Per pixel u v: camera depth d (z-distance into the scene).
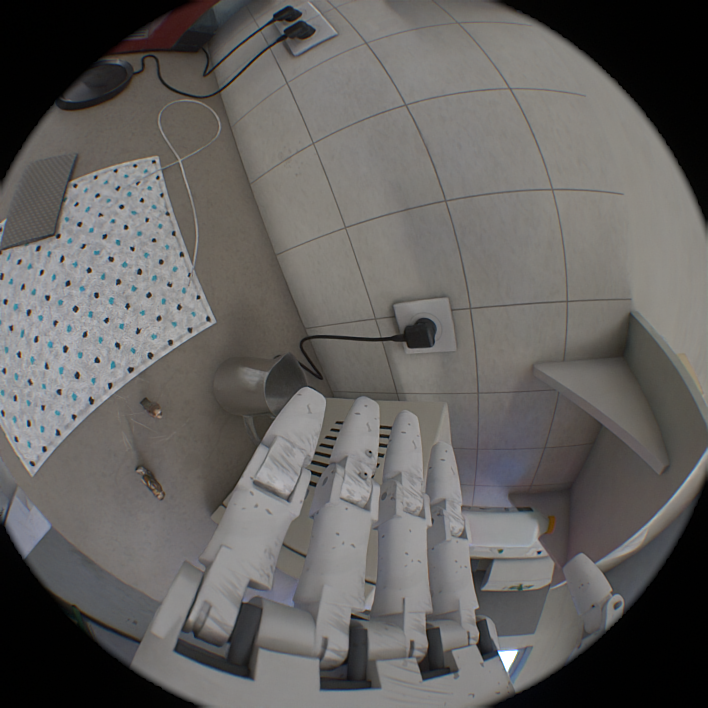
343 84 0.204
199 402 0.296
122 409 0.201
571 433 0.315
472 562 0.772
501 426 0.388
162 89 0.147
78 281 0.148
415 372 0.420
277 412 0.320
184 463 0.262
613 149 0.078
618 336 0.204
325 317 0.447
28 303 0.086
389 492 0.067
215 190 0.307
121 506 0.167
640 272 0.143
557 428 0.328
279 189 0.348
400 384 0.448
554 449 0.348
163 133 0.195
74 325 0.149
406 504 0.064
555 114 0.106
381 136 0.242
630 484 0.123
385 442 0.313
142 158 0.185
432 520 0.067
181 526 0.231
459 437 0.448
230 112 0.281
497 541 0.288
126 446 0.197
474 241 0.271
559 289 0.238
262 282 0.399
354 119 0.238
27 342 0.088
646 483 0.085
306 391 0.076
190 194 0.268
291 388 0.336
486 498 0.509
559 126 0.116
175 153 0.226
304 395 0.074
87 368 0.164
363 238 0.340
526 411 0.349
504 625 0.444
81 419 0.149
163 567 0.180
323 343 0.482
